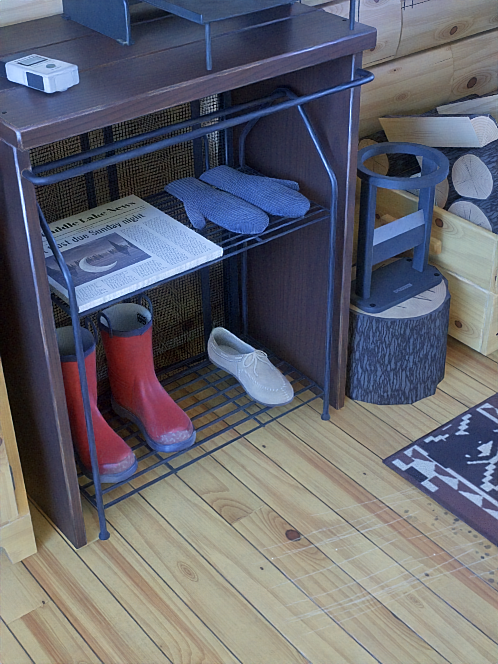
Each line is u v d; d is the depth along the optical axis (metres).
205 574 1.796
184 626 1.700
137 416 2.014
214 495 1.965
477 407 2.168
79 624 1.707
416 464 2.019
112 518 1.916
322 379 2.176
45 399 1.678
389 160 2.353
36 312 1.561
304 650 1.655
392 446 2.078
